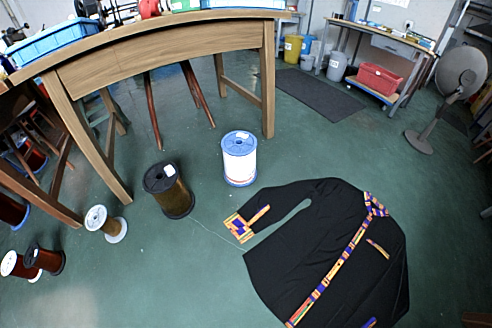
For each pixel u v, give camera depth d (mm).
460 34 2154
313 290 503
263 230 681
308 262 576
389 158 969
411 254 538
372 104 1513
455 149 1076
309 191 802
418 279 453
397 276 480
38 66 229
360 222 676
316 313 443
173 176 592
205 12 416
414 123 1333
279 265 576
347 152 1000
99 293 437
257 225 693
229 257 603
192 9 402
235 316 452
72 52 274
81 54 312
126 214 699
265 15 518
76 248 541
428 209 683
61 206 527
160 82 1799
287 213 730
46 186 758
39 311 301
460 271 411
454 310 309
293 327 416
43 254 392
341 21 1267
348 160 952
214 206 756
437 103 1938
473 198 681
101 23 473
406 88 1081
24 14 1506
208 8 444
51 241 530
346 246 609
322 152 996
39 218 597
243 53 2635
